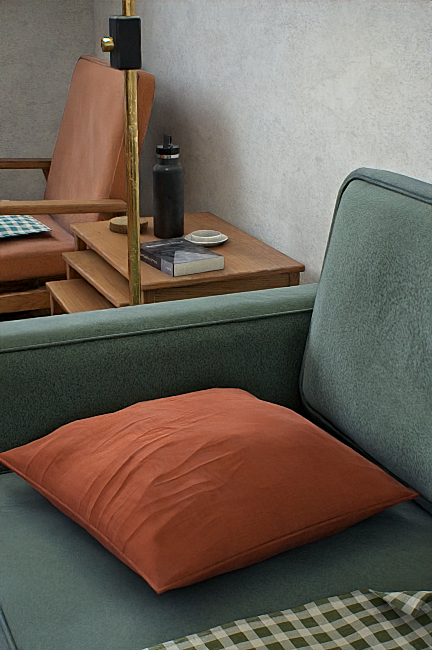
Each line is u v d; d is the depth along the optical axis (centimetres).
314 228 235.2
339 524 136.6
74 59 372.6
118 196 283.6
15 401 161.3
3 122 369.8
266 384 177.9
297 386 180.3
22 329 164.2
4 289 354.7
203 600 124.7
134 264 197.2
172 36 301.9
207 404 148.7
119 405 168.0
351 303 158.6
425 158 191.4
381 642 118.1
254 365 176.1
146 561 122.2
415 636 119.0
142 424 142.6
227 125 273.2
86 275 243.6
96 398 166.0
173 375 170.4
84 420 149.2
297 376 179.7
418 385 144.4
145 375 168.3
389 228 151.5
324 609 124.0
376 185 160.6
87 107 305.5
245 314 174.9
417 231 145.9
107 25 357.3
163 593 126.3
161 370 169.2
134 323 168.6
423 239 144.4
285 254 250.6
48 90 372.4
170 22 302.0
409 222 147.9
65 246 286.1
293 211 243.9
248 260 234.8
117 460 135.7
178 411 146.6
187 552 122.9
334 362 162.0
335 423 164.4
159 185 247.9
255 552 128.4
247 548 127.1
